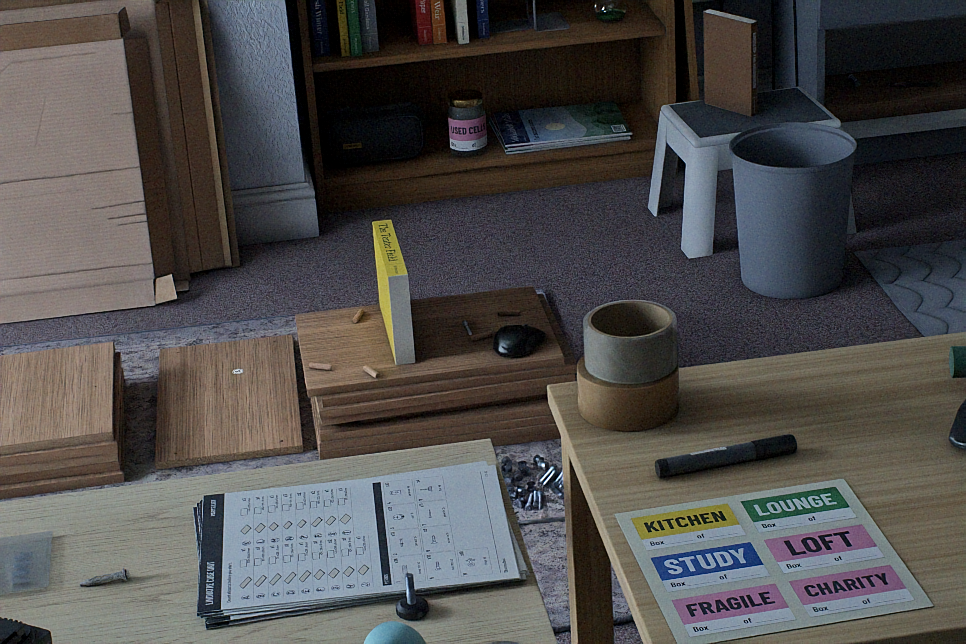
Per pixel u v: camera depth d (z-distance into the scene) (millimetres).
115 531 1967
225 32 4018
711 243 4001
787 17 4407
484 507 1947
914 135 4386
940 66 4538
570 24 4317
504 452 3326
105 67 3888
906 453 1849
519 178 4366
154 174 3958
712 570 1691
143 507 2006
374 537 1910
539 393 3343
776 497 1790
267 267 4090
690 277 3920
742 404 1953
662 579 1683
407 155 4342
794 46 4299
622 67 4567
